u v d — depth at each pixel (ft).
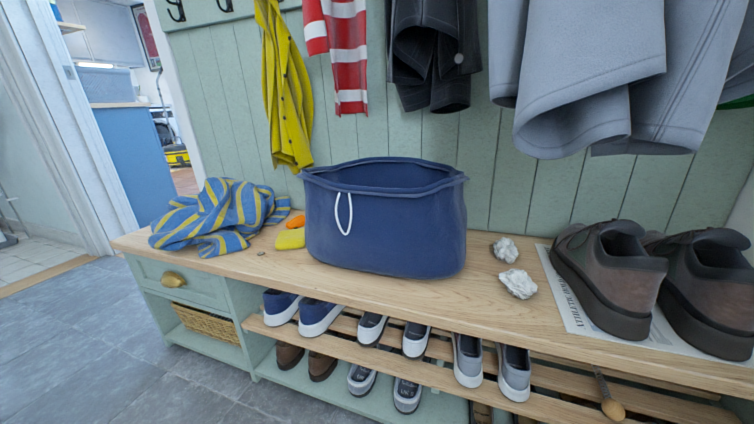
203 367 2.960
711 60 0.750
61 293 4.257
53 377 2.891
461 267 1.855
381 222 1.770
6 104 4.745
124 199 5.402
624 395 1.765
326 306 2.369
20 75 4.136
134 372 2.925
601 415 1.661
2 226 6.931
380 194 1.685
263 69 2.351
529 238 2.383
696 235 1.360
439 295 1.737
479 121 2.211
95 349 3.225
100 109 5.171
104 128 5.254
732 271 1.156
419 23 1.633
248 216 2.463
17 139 5.065
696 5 0.769
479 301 1.672
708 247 1.505
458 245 1.800
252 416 2.474
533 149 1.119
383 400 2.383
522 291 1.611
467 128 2.262
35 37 4.115
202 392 2.698
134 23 12.850
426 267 1.795
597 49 0.828
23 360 3.102
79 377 2.885
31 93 4.242
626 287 1.298
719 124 1.730
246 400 2.611
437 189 1.595
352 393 2.400
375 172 2.369
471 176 2.394
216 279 2.328
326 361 2.542
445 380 1.914
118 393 2.709
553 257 1.965
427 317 1.595
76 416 2.509
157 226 2.281
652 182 1.963
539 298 1.676
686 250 1.417
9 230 6.687
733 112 1.687
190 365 2.988
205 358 3.067
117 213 5.283
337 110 2.415
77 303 4.020
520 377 1.706
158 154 6.203
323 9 1.946
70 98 4.519
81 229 5.127
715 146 1.774
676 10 0.809
